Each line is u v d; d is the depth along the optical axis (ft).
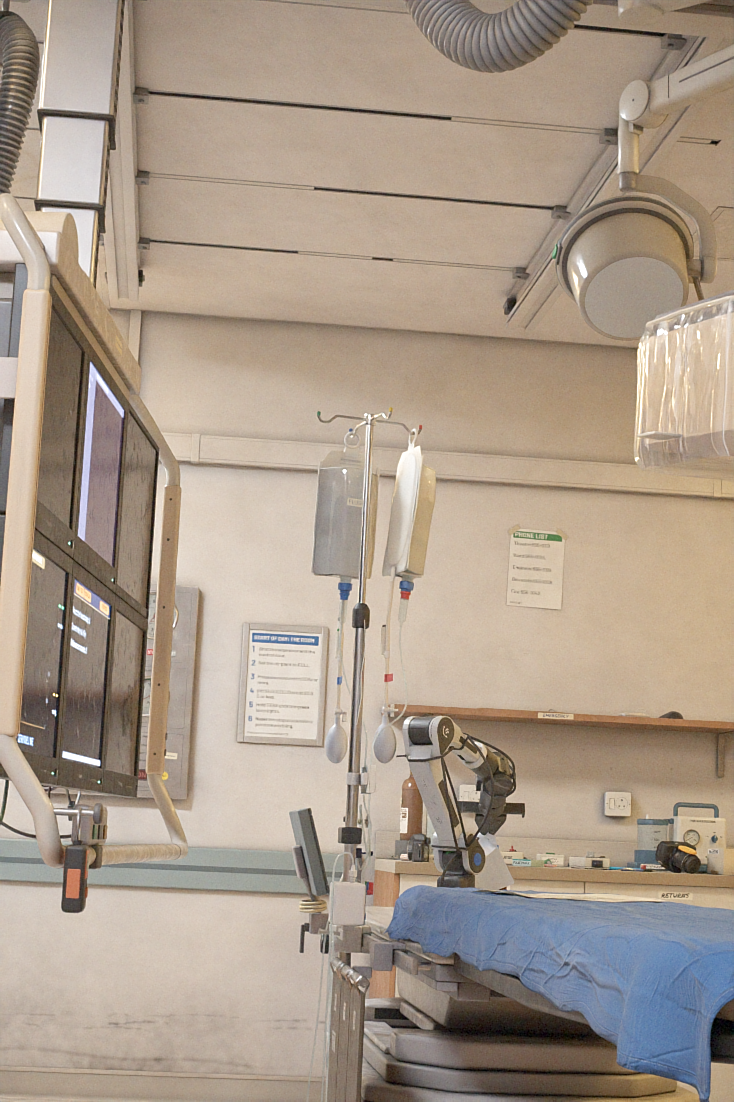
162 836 22.108
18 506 8.516
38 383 8.609
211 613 22.570
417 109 16.253
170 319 23.056
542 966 7.595
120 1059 21.670
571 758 22.805
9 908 21.783
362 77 15.621
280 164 17.748
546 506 23.244
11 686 8.388
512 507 23.193
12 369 8.669
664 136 15.634
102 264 21.145
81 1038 21.656
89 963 21.793
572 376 23.536
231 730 22.387
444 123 16.543
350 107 16.271
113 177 17.247
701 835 21.668
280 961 22.046
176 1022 21.805
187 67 15.577
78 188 11.076
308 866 14.315
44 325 8.658
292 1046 21.915
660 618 23.196
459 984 9.942
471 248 19.997
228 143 17.265
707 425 6.865
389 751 12.495
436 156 17.352
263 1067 21.841
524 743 22.767
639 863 21.578
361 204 18.768
